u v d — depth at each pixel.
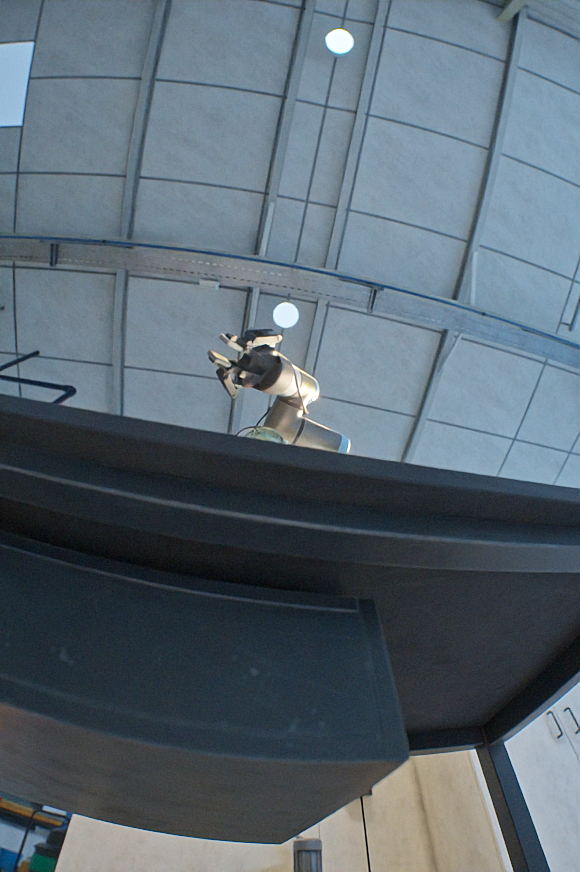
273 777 0.210
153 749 0.188
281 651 0.273
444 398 4.714
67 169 3.436
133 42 2.869
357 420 4.956
